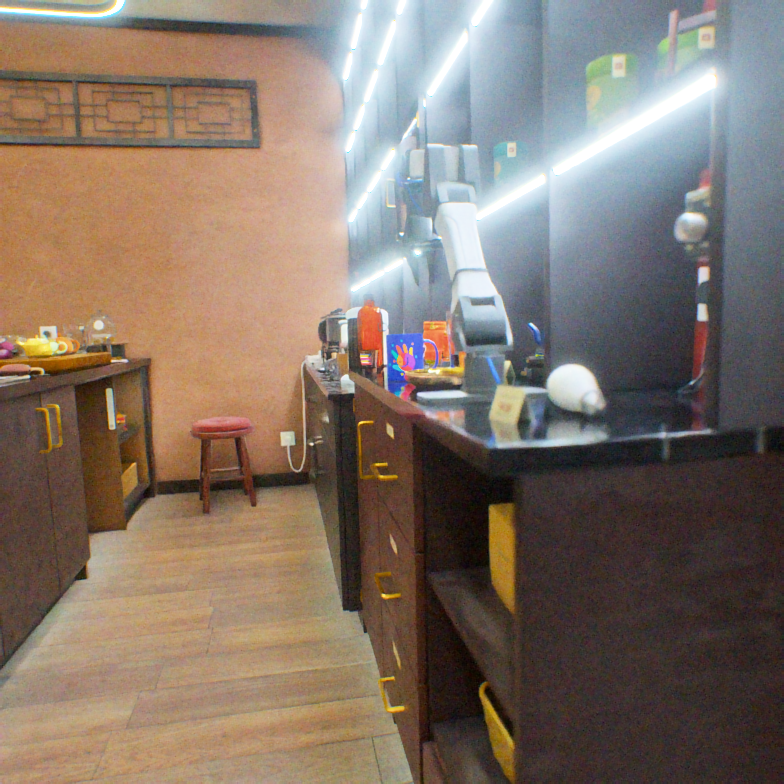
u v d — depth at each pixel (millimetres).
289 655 1675
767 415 583
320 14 3147
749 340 570
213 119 3267
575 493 554
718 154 553
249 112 3297
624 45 900
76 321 3252
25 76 3057
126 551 2529
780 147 553
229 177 3316
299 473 3561
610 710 589
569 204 912
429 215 982
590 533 562
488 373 840
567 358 940
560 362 938
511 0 1144
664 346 969
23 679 1588
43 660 1680
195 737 1338
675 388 936
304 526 2801
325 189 3419
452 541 938
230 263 3368
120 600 2056
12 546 1614
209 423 3056
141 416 3296
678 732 607
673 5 908
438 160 965
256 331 3436
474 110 1242
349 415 1683
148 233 3271
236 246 3364
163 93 3205
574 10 880
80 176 3176
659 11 905
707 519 585
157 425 3392
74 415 2151
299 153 3370
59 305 3227
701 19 710
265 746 1302
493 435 586
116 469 2776
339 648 1705
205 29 3181
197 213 3306
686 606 591
